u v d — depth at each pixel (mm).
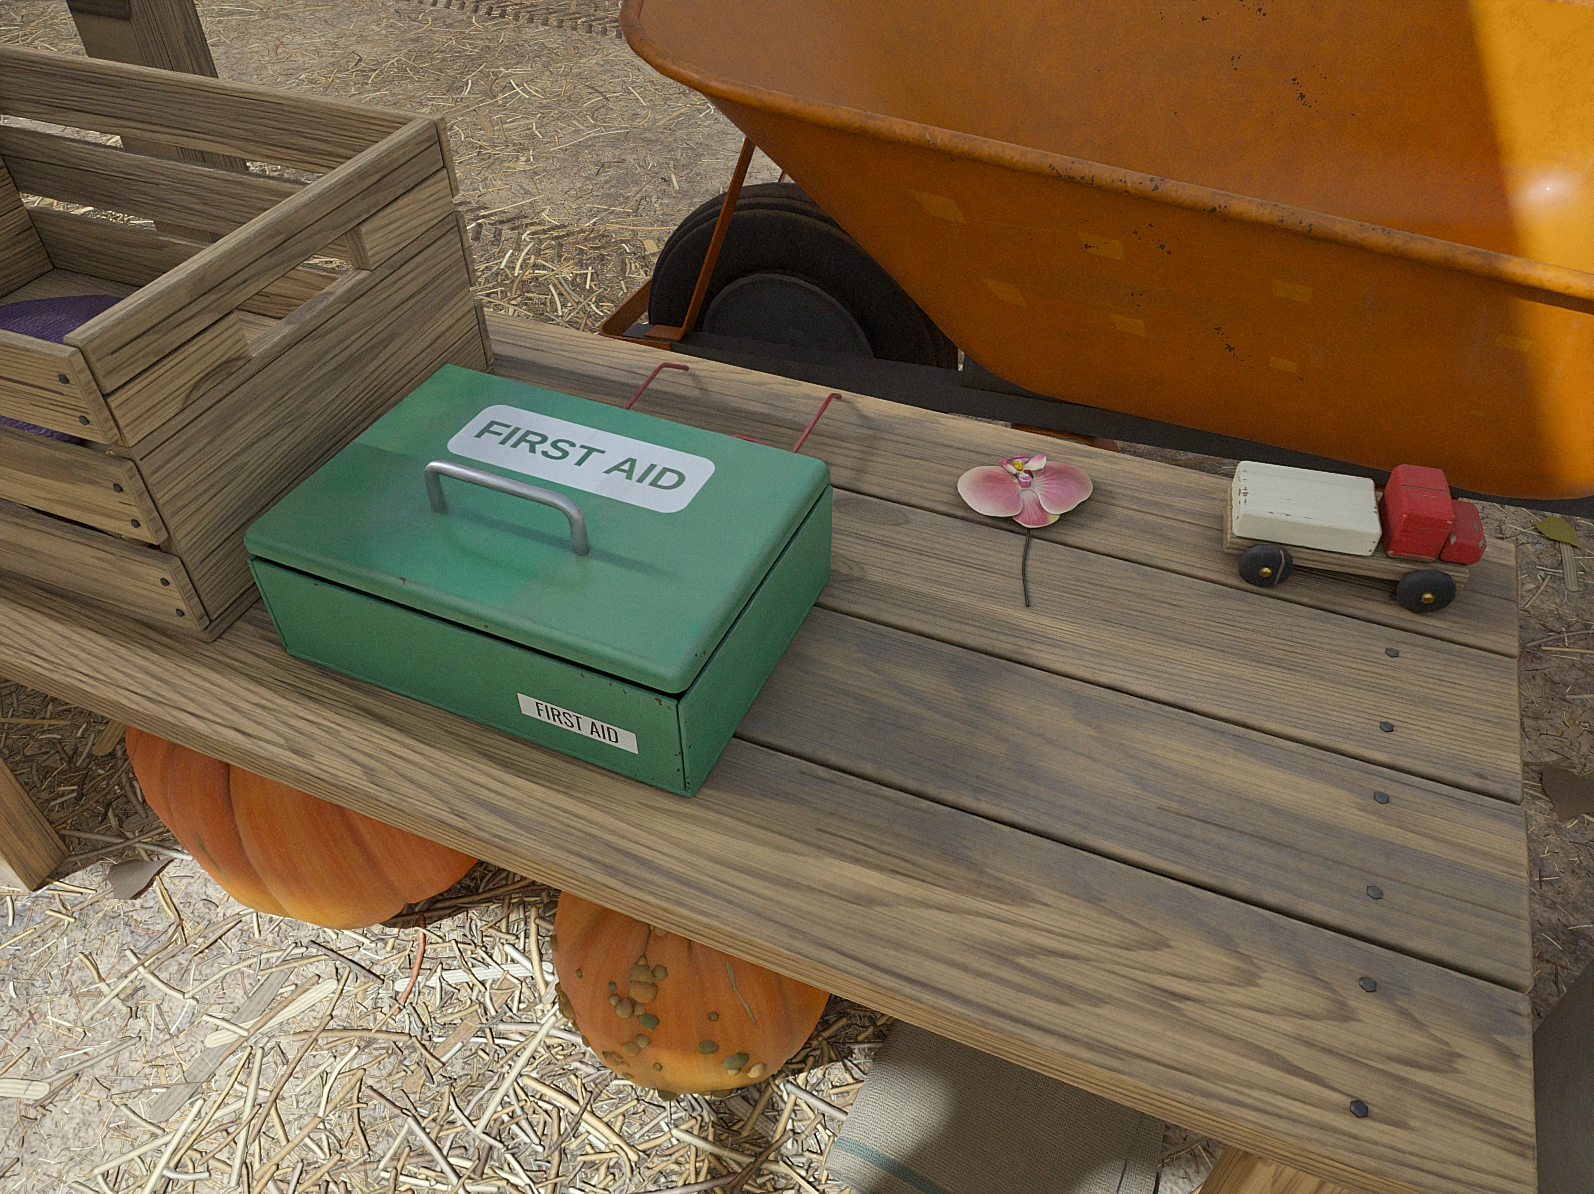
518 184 2245
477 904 1103
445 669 634
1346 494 725
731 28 1141
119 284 998
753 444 688
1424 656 694
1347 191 1329
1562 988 1038
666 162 2316
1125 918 567
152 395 617
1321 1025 528
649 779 623
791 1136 947
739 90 916
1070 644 702
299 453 731
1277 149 1337
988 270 979
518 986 1043
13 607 727
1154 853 594
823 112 896
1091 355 1003
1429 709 664
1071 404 1158
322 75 2665
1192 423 1025
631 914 592
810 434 858
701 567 609
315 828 937
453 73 2672
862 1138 928
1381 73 1274
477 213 2155
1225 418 992
